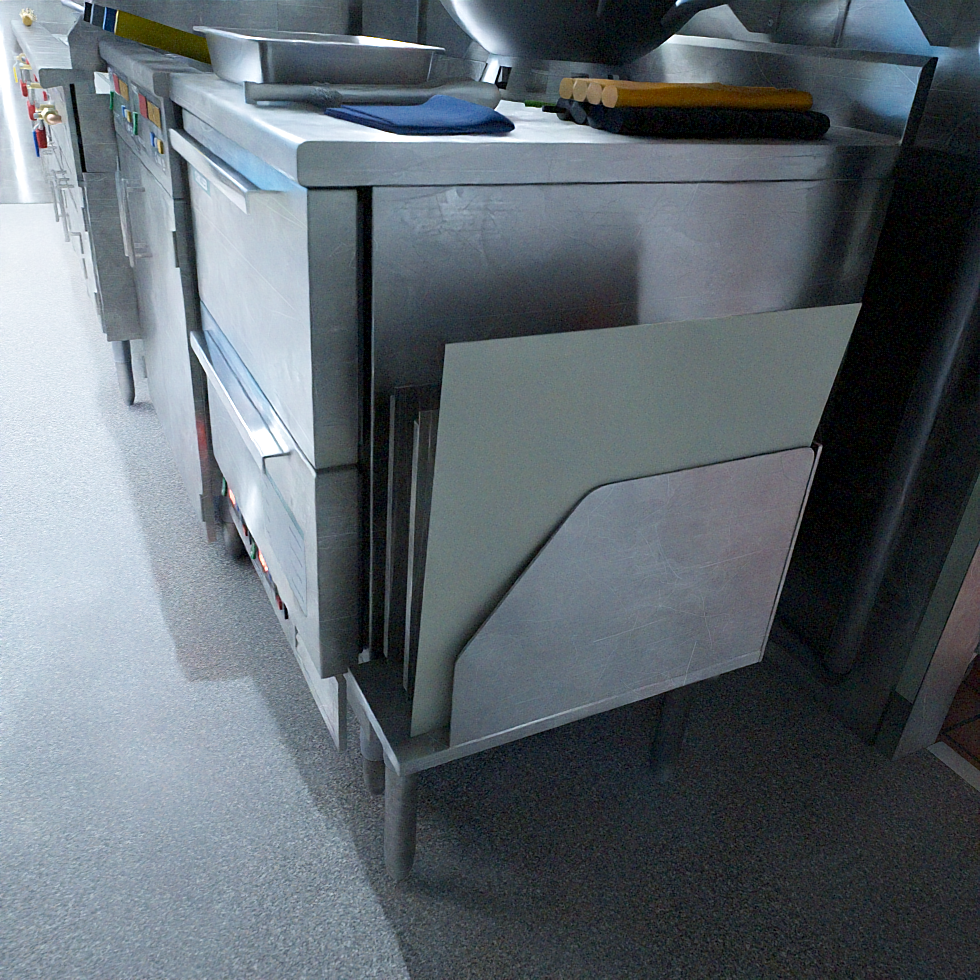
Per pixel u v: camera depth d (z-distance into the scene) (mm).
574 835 1221
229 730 1351
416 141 803
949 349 1108
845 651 1345
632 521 912
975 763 1398
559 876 1161
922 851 1238
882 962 1083
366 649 1083
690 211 982
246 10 2035
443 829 1215
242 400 1130
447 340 918
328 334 859
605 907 1125
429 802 1255
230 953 1037
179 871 1129
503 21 1175
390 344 890
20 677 1423
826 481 1399
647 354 805
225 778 1268
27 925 1050
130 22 1343
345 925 1078
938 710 1379
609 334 771
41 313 2992
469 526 823
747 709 1474
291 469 1020
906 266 1208
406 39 1898
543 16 1144
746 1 1325
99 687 1415
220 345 1303
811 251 1095
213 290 1293
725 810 1279
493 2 1153
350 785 1272
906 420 1173
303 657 1251
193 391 1554
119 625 1556
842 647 1345
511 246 901
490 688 933
